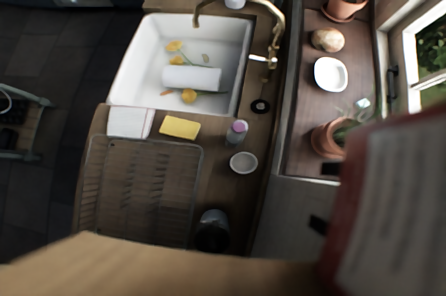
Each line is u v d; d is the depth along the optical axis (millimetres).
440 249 76
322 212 281
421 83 452
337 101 571
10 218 1586
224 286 148
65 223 1591
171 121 700
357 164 166
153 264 170
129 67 837
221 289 143
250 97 746
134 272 149
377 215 126
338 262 149
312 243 280
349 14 556
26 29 1768
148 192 713
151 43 957
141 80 985
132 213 683
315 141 555
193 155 703
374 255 114
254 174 721
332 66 573
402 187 110
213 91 995
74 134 1663
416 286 81
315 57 584
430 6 437
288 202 433
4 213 1589
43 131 1664
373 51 598
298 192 392
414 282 82
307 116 566
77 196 709
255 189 716
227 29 901
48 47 1745
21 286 102
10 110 1504
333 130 456
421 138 102
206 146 729
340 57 586
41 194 1613
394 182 118
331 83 569
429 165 93
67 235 1580
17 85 1706
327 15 577
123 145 727
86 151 725
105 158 697
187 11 806
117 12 1783
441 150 87
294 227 364
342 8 526
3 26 1771
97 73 1715
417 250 86
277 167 590
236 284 153
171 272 161
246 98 745
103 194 711
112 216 681
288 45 709
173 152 726
